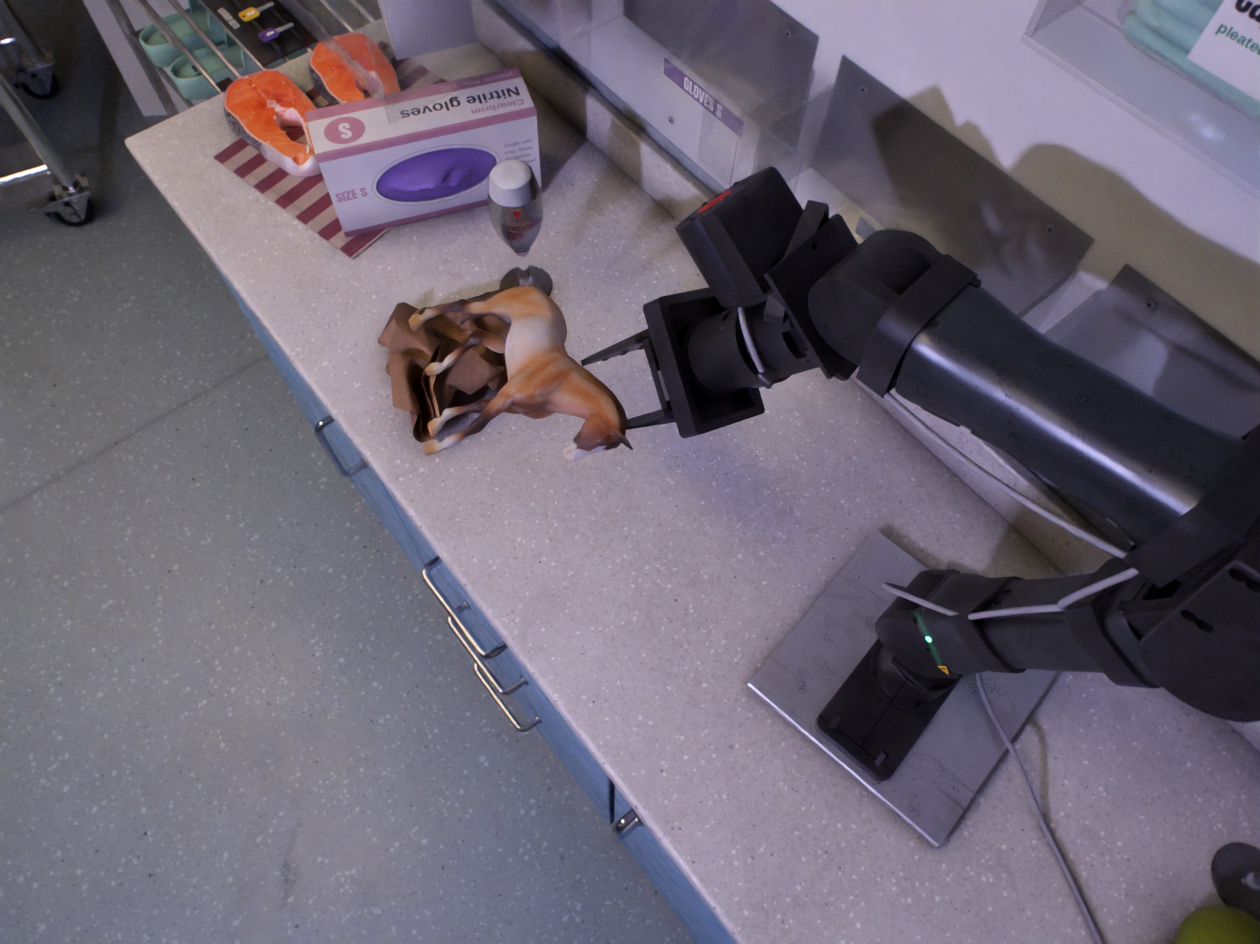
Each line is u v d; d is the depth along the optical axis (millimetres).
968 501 889
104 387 1994
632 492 889
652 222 1054
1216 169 526
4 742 1637
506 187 847
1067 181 610
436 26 883
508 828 1580
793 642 807
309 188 1069
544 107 1141
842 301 488
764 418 931
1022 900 723
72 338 2055
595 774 1093
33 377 2005
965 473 887
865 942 708
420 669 1709
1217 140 516
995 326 454
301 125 1102
